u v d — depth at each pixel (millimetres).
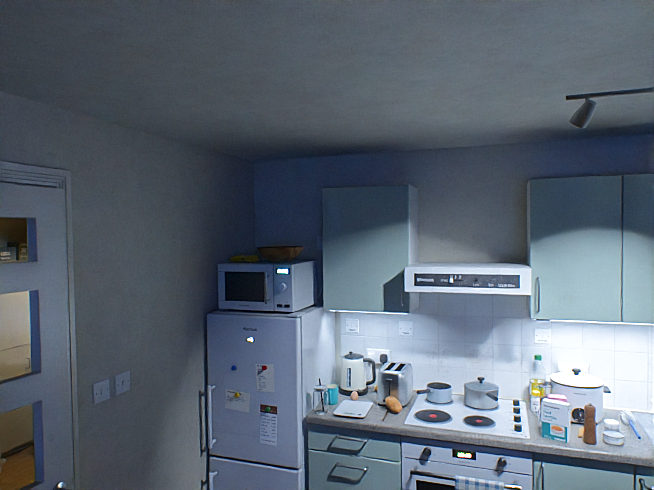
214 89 1638
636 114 2078
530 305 2434
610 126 2314
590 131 2426
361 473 2483
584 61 1413
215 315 2682
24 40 1208
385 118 2090
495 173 2765
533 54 1351
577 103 1883
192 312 2629
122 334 2146
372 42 1250
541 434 2257
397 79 1557
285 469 2574
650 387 2541
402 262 2638
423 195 2904
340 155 3068
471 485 2236
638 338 2552
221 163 2903
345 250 2744
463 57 1367
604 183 2304
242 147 2745
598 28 1182
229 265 2725
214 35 1193
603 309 2323
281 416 2567
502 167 2752
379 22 1131
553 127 2319
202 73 1473
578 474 2147
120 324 2135
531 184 2410
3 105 1637
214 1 1019
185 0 1013
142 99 1747
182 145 2550
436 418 2459
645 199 2251
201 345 2707
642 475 2065
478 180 2797
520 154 2718
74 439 1882
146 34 1182
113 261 2097
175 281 2493
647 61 1420
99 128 2026
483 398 2576
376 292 2692
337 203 2750
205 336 2743
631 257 2277
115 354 2107
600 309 2328
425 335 2922
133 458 2208
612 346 2593
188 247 2597
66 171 1850
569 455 2137
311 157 3134
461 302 2846
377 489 2458
